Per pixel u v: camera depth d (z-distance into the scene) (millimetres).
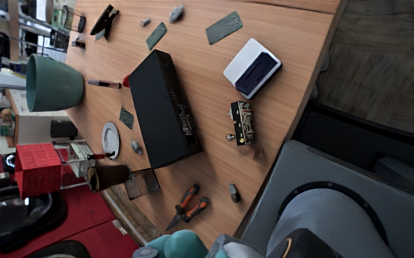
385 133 636
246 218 483
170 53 570
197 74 511
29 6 3511
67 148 2907
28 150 1786
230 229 459
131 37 696
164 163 481
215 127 481
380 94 820
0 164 2104
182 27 541
